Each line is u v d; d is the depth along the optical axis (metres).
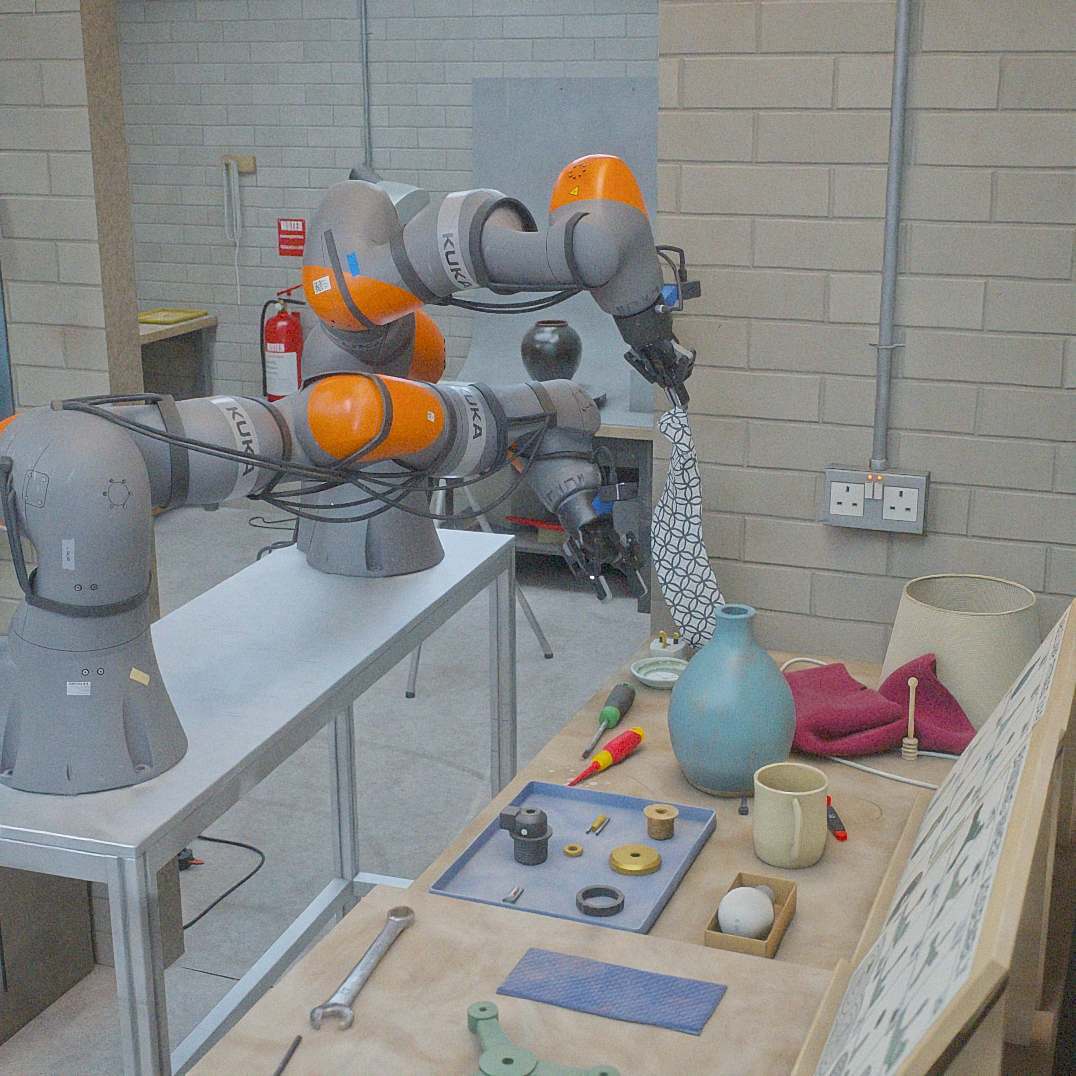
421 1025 1.472
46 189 2.808
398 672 4.788
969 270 2.278
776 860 1.836
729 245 2.394
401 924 1.629
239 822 3.844
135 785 1.970
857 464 2.409
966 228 2.265
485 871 1.830
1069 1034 2.520
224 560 5.883
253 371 6.374
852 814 1.971
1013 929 1.034
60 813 1.897
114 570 1.911
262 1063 1.417
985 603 2.335
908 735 2.122
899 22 2.203
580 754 2.146
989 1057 1.046
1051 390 2.279
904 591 2.252
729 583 2.533
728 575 2.530
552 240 2.122
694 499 2.374
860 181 2.301
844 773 2.084
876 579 2.444
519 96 5.647
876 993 1.320
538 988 1.523
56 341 2.884
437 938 1.618
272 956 3.001
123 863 1.835
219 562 5.860
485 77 5.675
